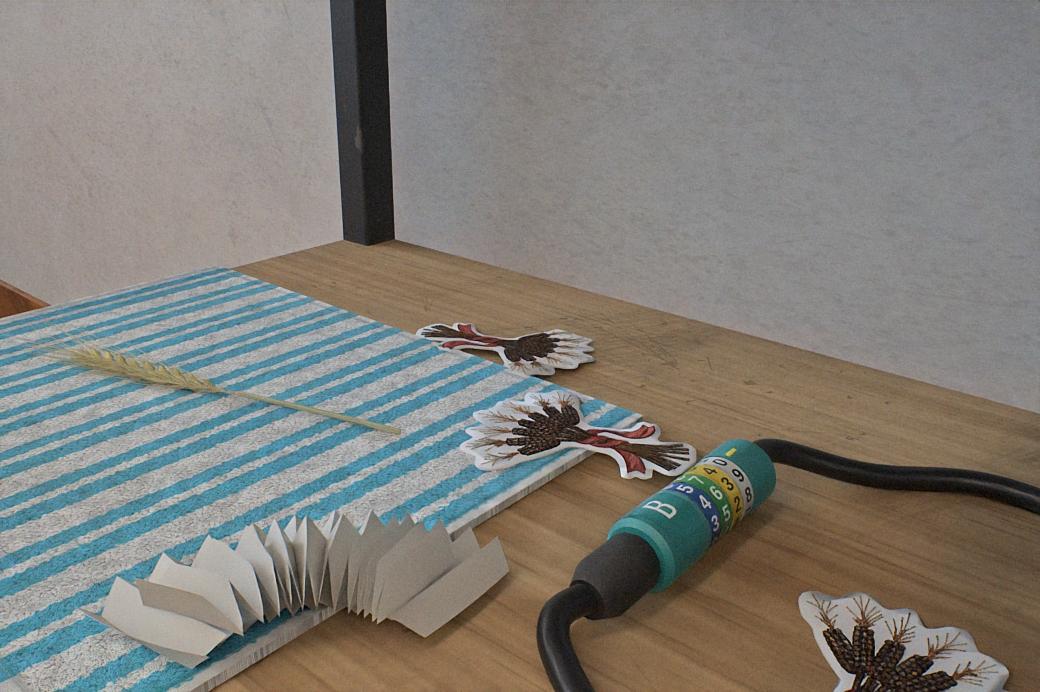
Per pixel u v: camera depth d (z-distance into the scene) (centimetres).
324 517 33.5
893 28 46.6
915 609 29.7
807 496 36.3
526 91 63.2
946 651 27.7
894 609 29.7
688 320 54.8
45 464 36.7
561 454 38.2
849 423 42.3
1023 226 45.3
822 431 41.5
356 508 34.1
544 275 66.9
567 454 38.3
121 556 31.0
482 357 49.0
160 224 101.8
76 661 26.1
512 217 67.3
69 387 43.5
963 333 48.7
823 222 52.0
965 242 47.3
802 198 52.4
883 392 45.6
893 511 35.3
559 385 45.8
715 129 54.8
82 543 31.6
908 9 45.9
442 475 36.5
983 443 40.6
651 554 29.0
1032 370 46.9
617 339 51.7
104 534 32.2
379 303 56.8
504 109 64.9
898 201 48.9
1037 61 42.8
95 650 26.6
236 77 84.7
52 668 25.8
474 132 67.4
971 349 48.6
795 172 52.3
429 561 27.9
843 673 26.8
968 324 48.4
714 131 54.8
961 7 44.3
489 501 34.7
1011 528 34.2
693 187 56.9
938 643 28.0
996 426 42.2
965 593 30.5
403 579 26.9
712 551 32.7
